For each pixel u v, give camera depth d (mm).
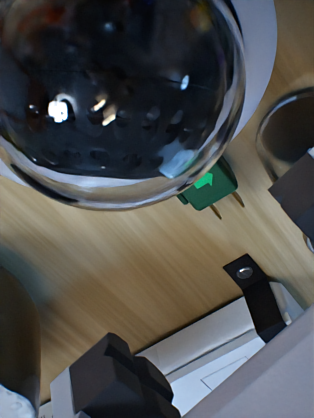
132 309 473
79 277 450
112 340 152
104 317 473
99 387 141
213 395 104
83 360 151
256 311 460
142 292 465
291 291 485
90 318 472
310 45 382
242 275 466
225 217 440
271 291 463
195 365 464
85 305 464
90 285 455
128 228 434
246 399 98
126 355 152
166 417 145
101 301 465
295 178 142
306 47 382
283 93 396
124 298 466
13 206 412
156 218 433
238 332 462
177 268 458
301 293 488
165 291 468
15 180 323
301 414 90
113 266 449
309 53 384
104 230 432
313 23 375
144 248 445
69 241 433
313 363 94
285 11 369
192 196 402
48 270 443
